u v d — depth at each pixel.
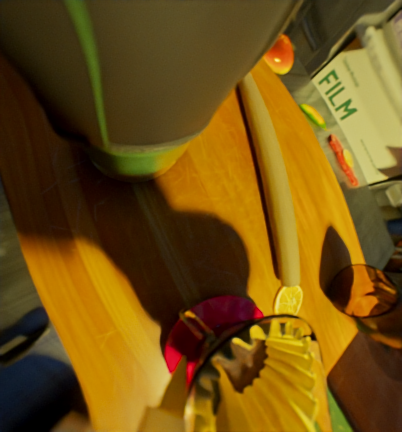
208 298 0.178
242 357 0.134
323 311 0.224
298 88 0.383
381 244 0.382
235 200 0.207
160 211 0.180
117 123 0.074
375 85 0.336
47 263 0.138
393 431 1.421
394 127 0.336
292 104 0.286
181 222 0.184
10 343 0.147
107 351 0.139
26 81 0.056
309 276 0.224
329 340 0.220
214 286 0.182
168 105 0.068
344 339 0.229
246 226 0.206
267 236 0.212
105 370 0.135
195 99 0.069
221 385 0.094
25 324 0.152
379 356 1.576
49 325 0.159
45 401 0.149
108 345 0.141
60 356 0.156
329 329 0.223
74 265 0.146
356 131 0.392
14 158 0.142
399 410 1.494
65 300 0.137
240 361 0.133
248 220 0.208
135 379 0.140
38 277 0.133
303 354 0.113
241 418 0.077
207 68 0.053
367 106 0.355
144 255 0.168
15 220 0.135
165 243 0.176
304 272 0.222
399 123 0.329
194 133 0.107
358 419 1.341
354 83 0.358
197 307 0.161
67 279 0.142
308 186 0.252
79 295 0.143
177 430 0.061
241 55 0.052
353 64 0.350
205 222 0.192
